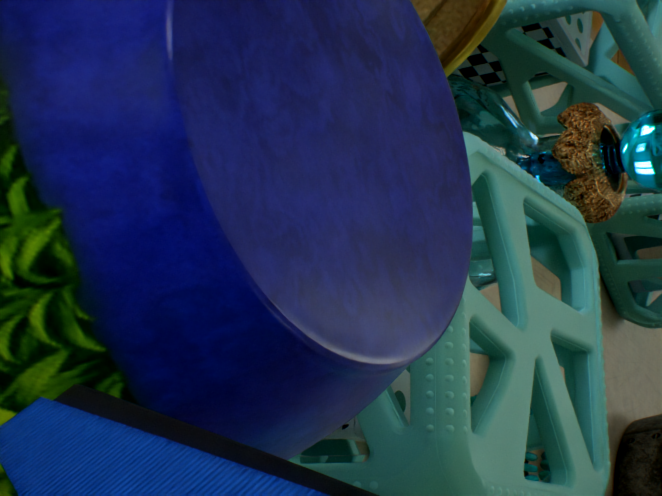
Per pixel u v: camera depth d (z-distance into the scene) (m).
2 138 0.100
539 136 0.448
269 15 0.117
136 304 0.104
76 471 0.050
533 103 0.414
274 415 0.118
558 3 0.363
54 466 0.052
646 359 0.640
